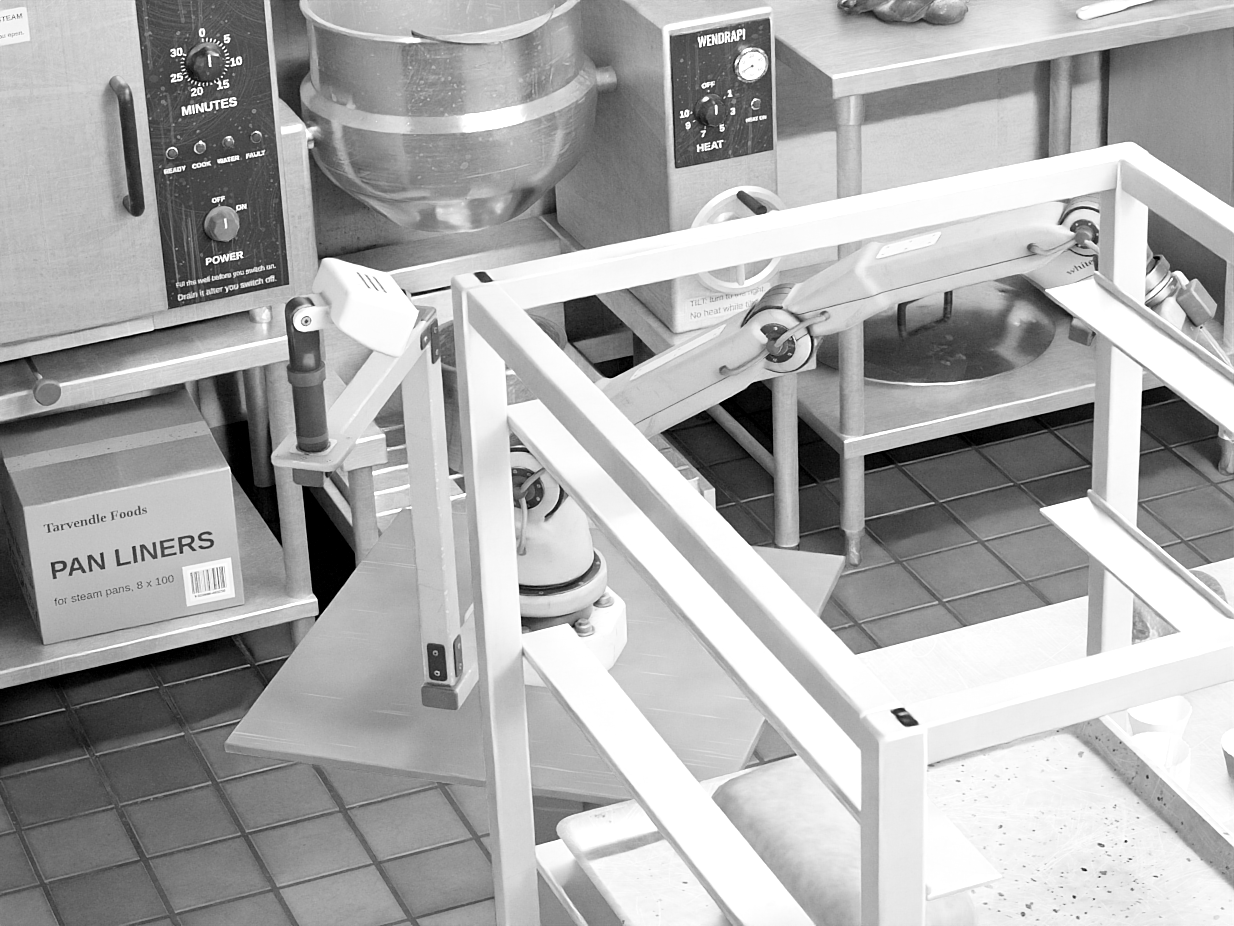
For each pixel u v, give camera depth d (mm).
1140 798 2488
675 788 2190
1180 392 2270
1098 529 2488
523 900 2455
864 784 1715
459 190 4901
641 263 2257
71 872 4666
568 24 4916
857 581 5335
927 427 5294
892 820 1706
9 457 4896
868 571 5363
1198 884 2382
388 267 5447
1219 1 5157
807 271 5847
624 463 1975
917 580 5333
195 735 4991
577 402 2047
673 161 5017
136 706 5075
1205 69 5623
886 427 5279
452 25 5230
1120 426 2483
